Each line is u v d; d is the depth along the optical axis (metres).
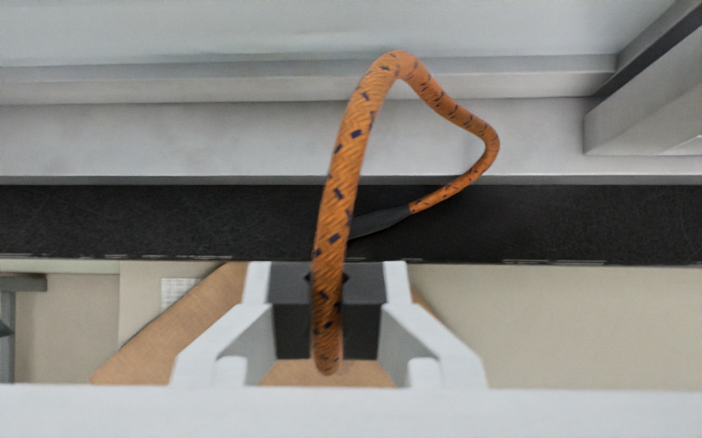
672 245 0.362
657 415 0.096
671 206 0.362
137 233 0.395
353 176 0.132
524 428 0.095
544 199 0.370
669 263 0.363
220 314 0.585
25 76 0.329
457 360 0.117
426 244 0.377
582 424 0.095
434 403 0.100
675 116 0.262
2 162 0.373
